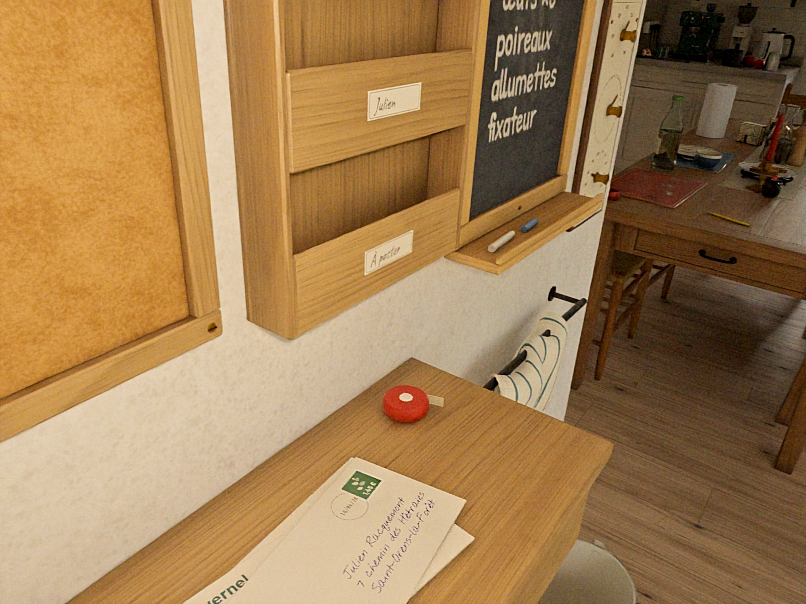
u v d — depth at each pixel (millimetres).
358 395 692
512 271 946
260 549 502
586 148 1008
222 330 479
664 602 1624
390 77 498
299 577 476
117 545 482
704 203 2117
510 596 480
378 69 484
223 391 525
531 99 806
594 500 1930
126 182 387
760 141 2906
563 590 1520
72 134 352
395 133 525
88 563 465
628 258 2442
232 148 457
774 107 4163
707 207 2079
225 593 464
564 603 1535
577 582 1500
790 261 1779
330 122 458
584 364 2404
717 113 2977
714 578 1697
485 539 524
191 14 380
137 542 498
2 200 333
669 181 2313
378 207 610
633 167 2483
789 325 2991
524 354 925
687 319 2998
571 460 614
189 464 519
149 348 429
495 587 483
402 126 530
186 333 451
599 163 1080
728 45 4707
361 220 594
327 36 489
